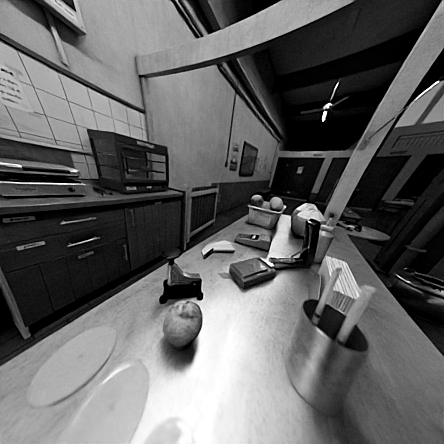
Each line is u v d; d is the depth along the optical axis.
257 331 0.341
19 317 1.094
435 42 0.831
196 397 0.247
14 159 1.151
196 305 0.314
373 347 0.361
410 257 2.191
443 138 10.875
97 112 1.523
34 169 0.979
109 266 1.402
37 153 1.312
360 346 0.237
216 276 0.483
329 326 0.278
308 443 0.234
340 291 0.314
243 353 0.301
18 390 0.257
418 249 2.139
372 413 0.273
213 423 0.231
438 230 2.045
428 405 0.302
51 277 1.117
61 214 1.053
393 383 0.314
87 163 1.540
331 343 0.217
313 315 0.267
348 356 0.213
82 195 1.237
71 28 1.352
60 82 1.338
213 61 1.327
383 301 0.494
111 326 0.324
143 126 1.878
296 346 0.263
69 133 1.412
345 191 1.049
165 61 1.533
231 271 0.493
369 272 0.630
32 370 0.273
